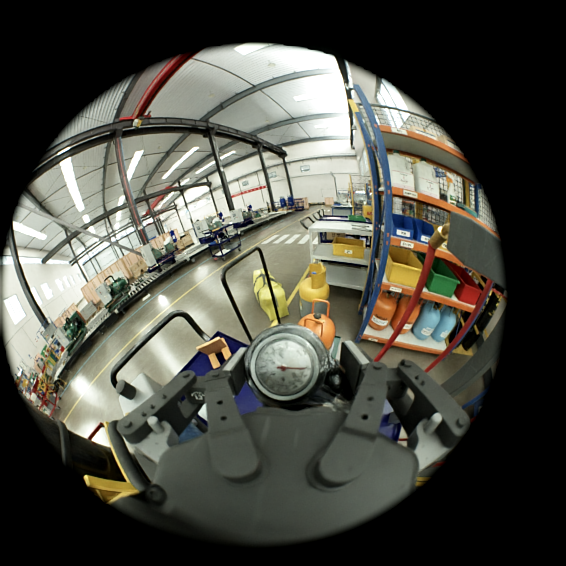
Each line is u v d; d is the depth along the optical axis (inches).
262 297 61.71
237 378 3.36
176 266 157.17
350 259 50.97
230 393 2.03
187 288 115.96
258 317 68.59
